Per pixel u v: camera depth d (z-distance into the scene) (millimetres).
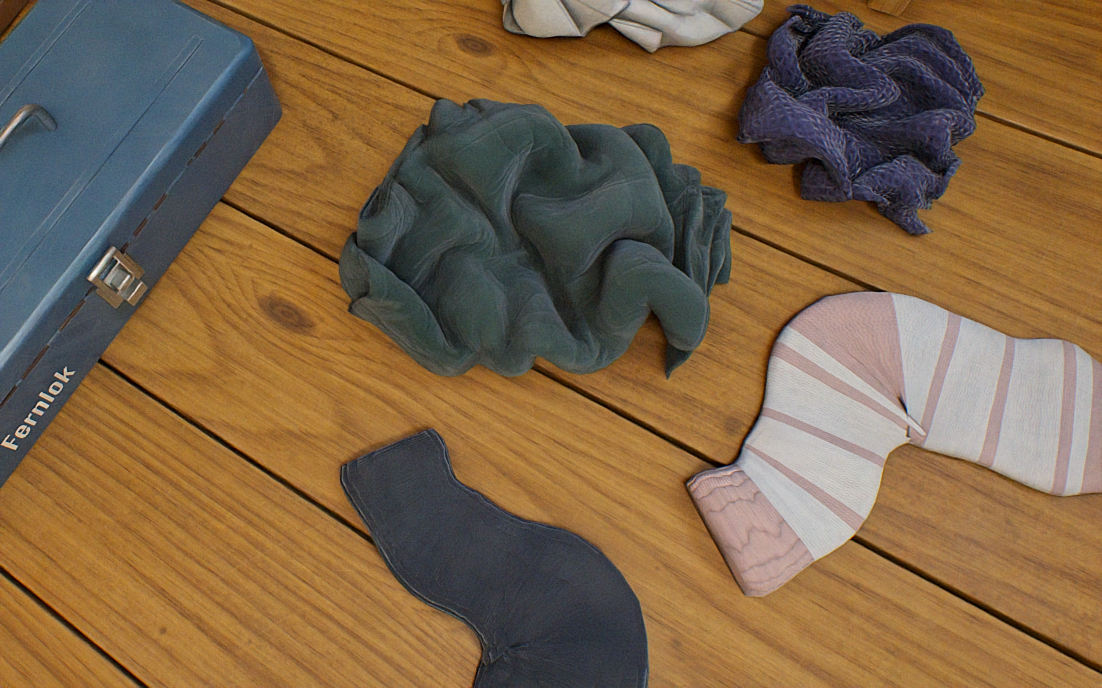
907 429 540
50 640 603
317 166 707
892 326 561
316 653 568
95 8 680
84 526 629
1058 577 511
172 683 577
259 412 638
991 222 594
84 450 651
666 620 539
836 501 539
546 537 559
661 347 603
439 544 572
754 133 597
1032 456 527
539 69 704
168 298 687
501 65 712
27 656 601
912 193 578
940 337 561
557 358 555
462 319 579
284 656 571
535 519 575
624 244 576
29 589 620
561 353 553
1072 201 590
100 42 666
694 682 524
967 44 646
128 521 624
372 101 721
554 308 581
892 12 661
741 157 645
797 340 574
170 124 625
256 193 708
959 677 501
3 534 638
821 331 573
